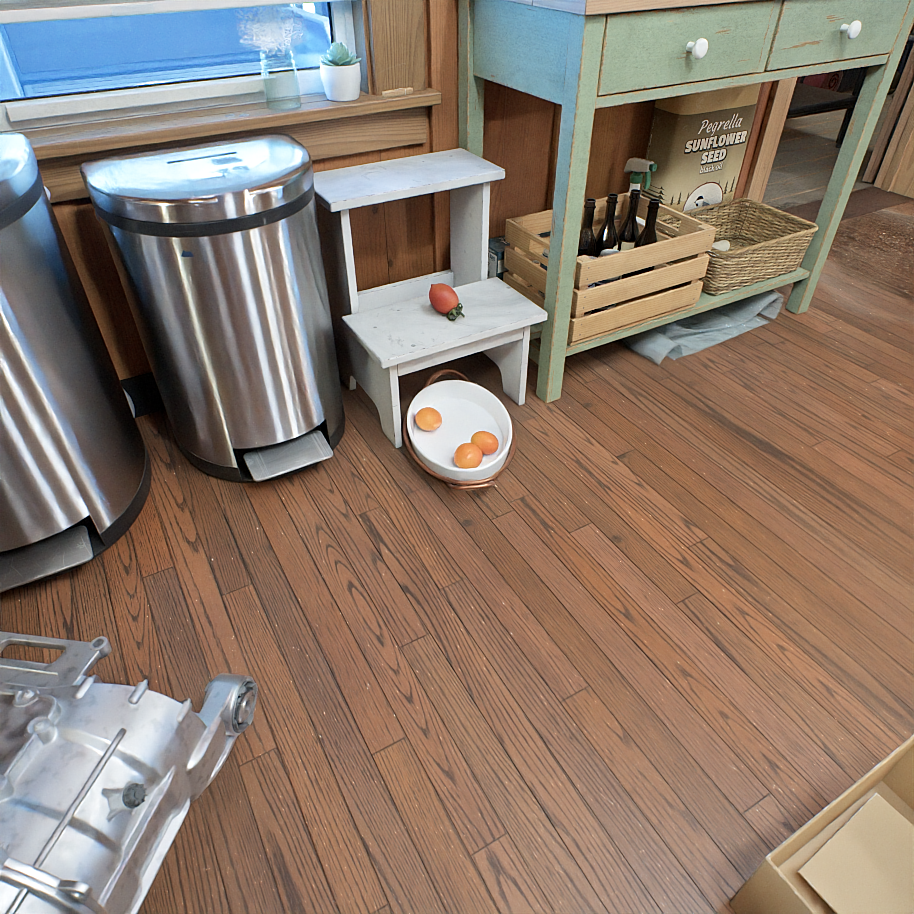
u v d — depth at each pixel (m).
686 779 0.929
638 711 1.007
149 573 1.218
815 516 1.321
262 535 1.289
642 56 1.205
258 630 1.122
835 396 1.637
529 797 0.912
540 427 1.547
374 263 1.685
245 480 1.395
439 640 1.105
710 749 0.962
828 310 1.977
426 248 1.736
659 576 1.207
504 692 1.032
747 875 0.838
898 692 1.028
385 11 1.353
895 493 1.371
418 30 1.405
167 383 1.302
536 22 1.233
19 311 0.981
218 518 1.326
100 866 0.672
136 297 1.191
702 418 1.570
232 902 0.818
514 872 0.841
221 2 1.234
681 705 1.014
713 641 1.101
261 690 1.037
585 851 0.859
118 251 1.144
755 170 2.132
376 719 0.999
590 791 0.917
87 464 1.165
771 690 1.033
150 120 1.288
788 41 1.354
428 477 1.416
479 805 0.904
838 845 0.840
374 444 1.502
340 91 1.379
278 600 1.170
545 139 1.729
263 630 1.122
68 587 1.194
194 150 1.191
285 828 0.883
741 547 1.259
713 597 1.170
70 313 1.095
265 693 1.033
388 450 1.486
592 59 1.159
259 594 1.180
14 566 1.149
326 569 1.223
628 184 1.952
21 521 1.114
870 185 2.826
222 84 1.333
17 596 1.179
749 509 1.337
